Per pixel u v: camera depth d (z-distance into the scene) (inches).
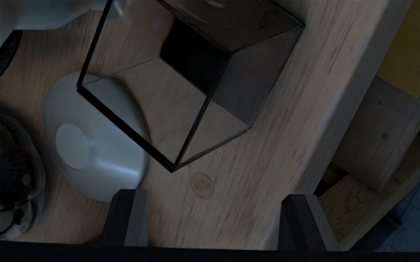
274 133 18.48
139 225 7.12
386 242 55.11
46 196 23.92
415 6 40.72
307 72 17.50
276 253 5.62
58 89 21.54
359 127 45.57
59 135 21.22
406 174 49.12
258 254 5.59
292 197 8.02
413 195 55.64
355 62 16.80
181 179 20.55
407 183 49.60
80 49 21.28
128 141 20.55
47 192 23.84
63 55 21.72
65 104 21.19
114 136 20.58
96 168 21.04
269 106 18.34
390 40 17.88
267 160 18.82
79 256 5.46
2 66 18.74
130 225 7.11
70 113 21.00
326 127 17.78
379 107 44.46
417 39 41.21
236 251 5.62
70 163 21.29
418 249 56.63
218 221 20.25
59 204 23.67
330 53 17.04
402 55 41.97
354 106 18.71
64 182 23.24
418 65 41.61
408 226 56.58
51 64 22.10
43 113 22.32
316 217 7.48
